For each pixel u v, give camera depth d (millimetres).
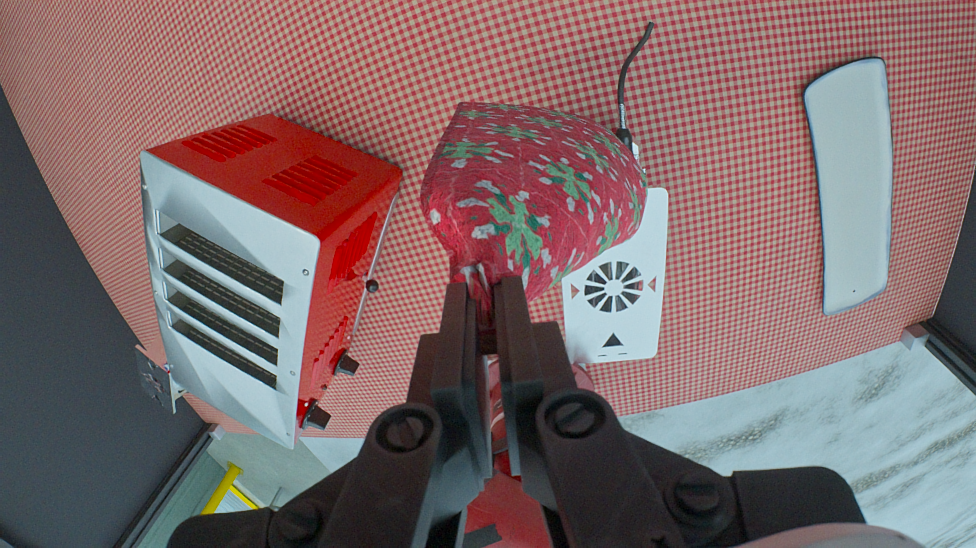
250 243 290
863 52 307
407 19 385
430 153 463
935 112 311
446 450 55
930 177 353
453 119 204
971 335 364
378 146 466
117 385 696
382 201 423
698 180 431
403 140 458
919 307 453
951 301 406
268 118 425
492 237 98
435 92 425
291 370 363
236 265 339
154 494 685
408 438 54
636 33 361
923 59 285
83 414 588
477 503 258
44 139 521
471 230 101
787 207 425
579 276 307
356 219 352
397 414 58
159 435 771
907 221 392
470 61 403
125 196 562
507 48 390
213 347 394
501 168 132
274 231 281
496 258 94
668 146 418
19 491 399
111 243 633
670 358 570
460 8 373
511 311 77
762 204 430
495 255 94
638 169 252
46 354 537
